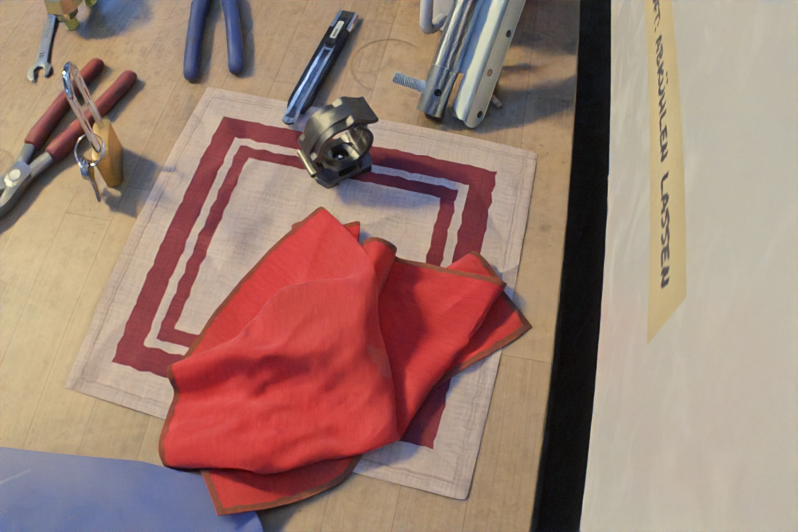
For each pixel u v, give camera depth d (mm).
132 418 439
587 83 991
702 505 130
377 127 554
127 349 461
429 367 447
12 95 575
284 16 618
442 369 449
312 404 436
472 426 441
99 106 549
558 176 536
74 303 477
